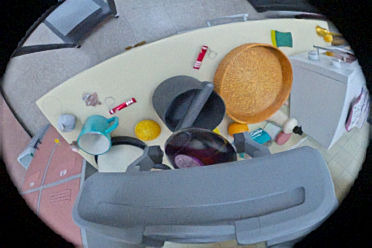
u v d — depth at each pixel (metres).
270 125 0.610
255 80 0.490
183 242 0.075
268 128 0.611
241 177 0.099
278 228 0.056
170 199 0.097
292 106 0.591
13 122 0.858
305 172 0.083
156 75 0.400
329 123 0.414
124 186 0.116
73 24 0.625
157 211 0.092
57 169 0.512
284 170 0.092
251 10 1.151
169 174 0.119
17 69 0.788
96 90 0.370
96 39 0.976
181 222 0.081
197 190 0.100
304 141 0.638
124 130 0.455
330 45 0.526
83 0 0.546
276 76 0.511
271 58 0.463
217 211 0.083
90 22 0.728
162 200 0.098
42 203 0.347
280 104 0.536
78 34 0.746
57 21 0.563
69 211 0.315
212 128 0.391
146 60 0.371
